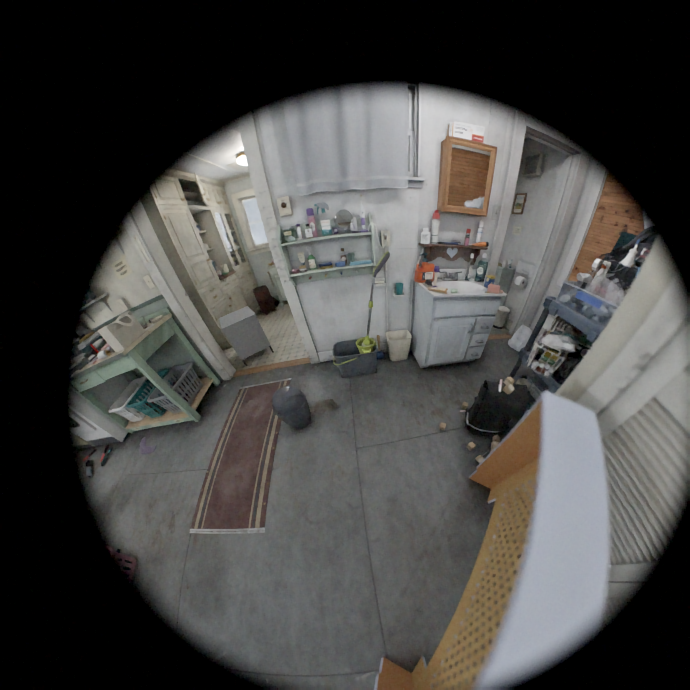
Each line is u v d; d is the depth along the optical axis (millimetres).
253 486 1093
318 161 746
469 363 1914
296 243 1072
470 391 1635
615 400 466
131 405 1134
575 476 339
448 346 1600
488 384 1044
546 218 1388
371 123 643
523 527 535
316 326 1701
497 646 169
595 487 314
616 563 412
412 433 1363
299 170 784
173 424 1451
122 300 933
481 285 1428
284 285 1347
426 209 1135
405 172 884
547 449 392
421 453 1252
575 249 1284
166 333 1174
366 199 1034
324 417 1487
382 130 676
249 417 1497
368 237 1234
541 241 1509
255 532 905
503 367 1861
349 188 911
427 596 710
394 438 1340
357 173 865
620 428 462
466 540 878
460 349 1654
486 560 646
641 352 353
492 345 2157
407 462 1212
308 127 595
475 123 685
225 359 1805
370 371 1811
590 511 283
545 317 962
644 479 368
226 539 858
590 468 345
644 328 331
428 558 833
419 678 411
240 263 2658
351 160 784
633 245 562
